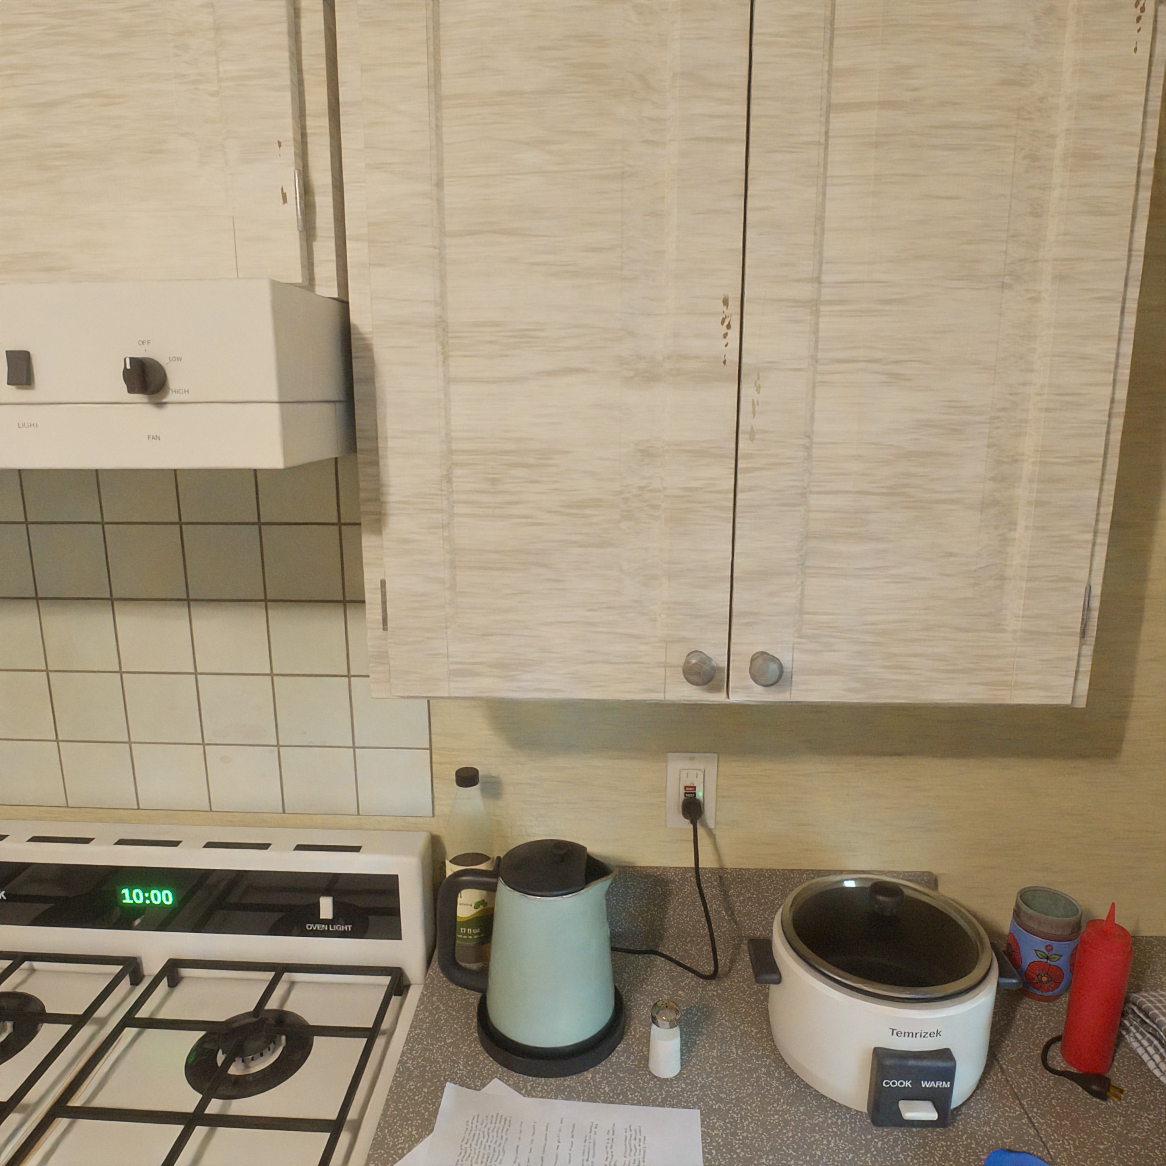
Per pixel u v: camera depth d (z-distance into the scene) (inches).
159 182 28.65
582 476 30.07
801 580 30.59
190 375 24.76
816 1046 35.04
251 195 28.44
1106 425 28.87
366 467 31.03
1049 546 29.84
